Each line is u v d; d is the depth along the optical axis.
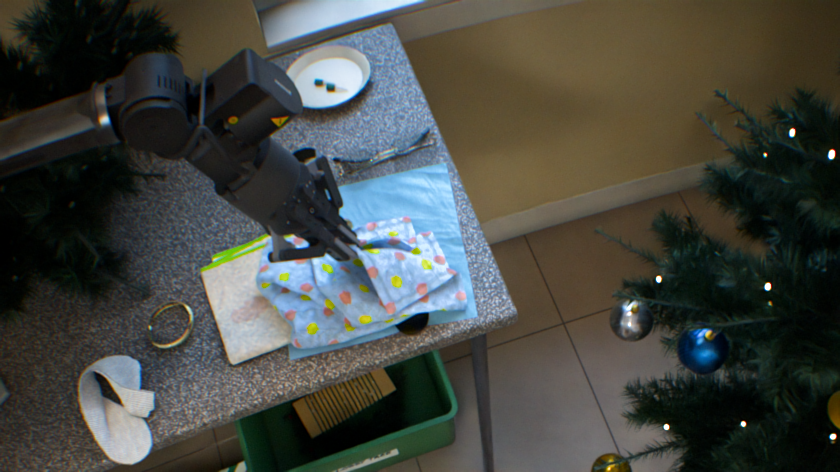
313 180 0.754
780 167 0.951
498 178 1.532
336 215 0.771
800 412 1.031
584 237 1.765
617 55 1.283
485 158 1.454
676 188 1.793
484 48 1.166
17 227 0.787
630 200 1.778
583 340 1.692
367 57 0.996
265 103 0.587
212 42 0.946
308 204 0.736
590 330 1.699
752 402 1.216
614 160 1.609
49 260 0.819
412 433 1.450
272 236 0.718
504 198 1.609
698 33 1.283
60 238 0.721
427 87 1.210
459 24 1.088
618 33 1.227
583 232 1.769
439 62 1.163
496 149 1.438
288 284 0.848
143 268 0.898
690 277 1.072
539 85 1.300
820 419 1.029
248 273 0.886
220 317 0.870
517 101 1.323
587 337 1.694
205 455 1.605
